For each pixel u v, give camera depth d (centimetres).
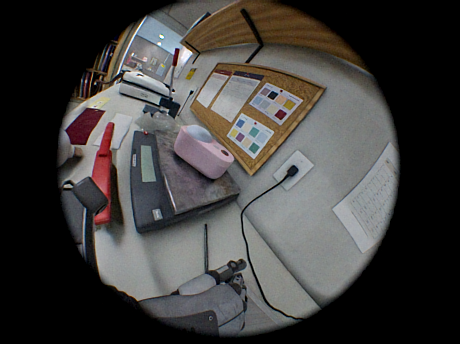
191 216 20.5
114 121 24.4
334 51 11.8
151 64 287.9
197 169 25.9
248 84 35.8
